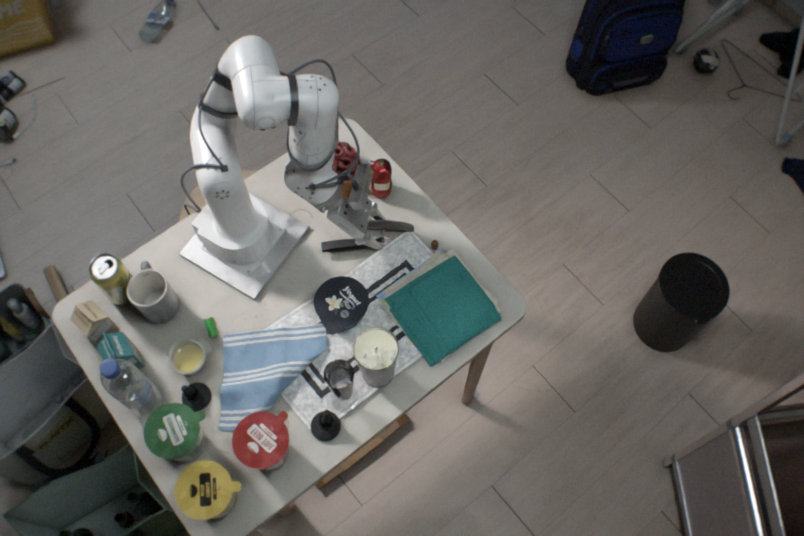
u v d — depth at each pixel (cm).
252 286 147.7
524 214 240.5
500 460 205.6
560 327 223.4
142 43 270.1
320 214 156.3
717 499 171.8
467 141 252.6
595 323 224.2
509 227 238.2
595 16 236.6
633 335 222.7
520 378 216.2
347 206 143.2
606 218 240.4
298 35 272.5
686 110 261.0
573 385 215.5
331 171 138.6
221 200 130.1
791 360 219.8
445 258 150.5
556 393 214.3
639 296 228.4
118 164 246.2
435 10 279.3
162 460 133.1
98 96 258.9
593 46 243.5
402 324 144.5
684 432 209.7
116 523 195.4
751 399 214.2
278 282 149.2
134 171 245.1
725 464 167.1
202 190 129.0
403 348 143.1
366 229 146.8
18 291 213.2
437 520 198.1
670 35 242.4
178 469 132.4
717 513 171.9
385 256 151.7
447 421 210.2
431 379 141.0
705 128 257.7
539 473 204.1
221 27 273.9
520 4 281.8
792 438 161.0
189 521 128.4
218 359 141.8
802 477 157.1
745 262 234.4
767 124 259.4
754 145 255.0
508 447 207.2
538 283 229.7
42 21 258.8
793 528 152.2
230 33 272.6
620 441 208.3
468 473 203.8
